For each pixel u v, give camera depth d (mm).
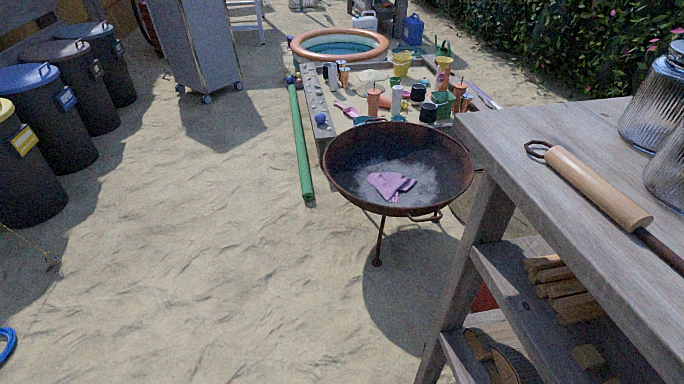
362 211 1812
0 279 1493
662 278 276
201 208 1841
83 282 1479
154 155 2231
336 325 1317
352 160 1625
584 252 298
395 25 4095
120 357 1228
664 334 240
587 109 506
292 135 2421
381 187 1544
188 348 1253
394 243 1643
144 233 1698
